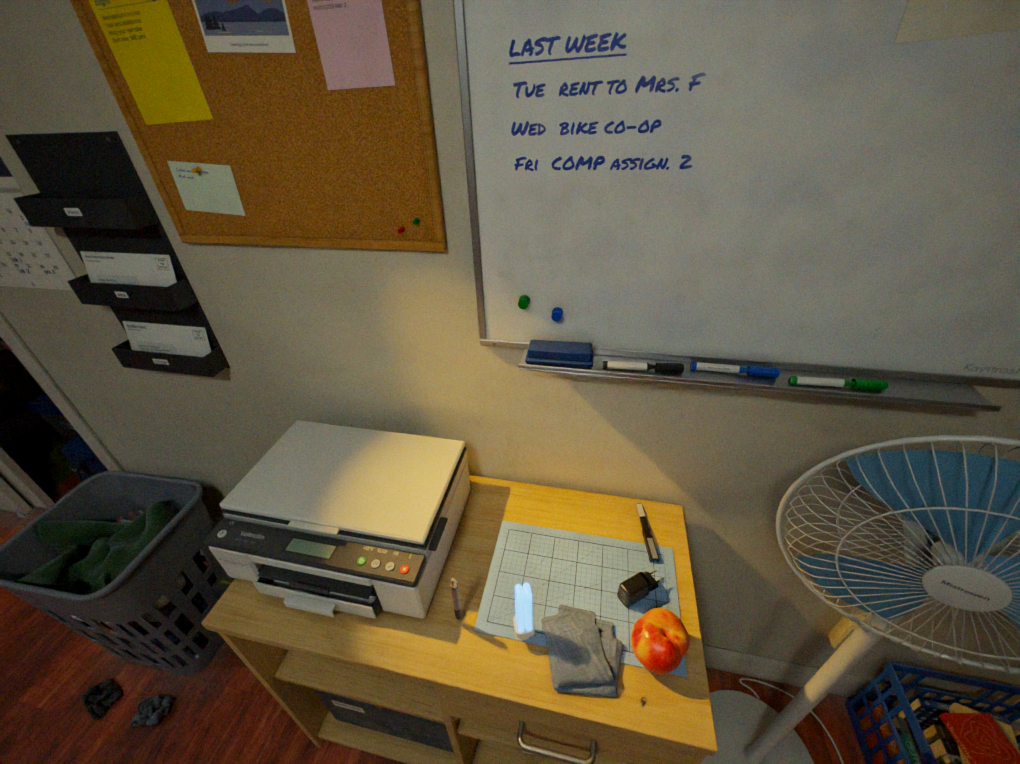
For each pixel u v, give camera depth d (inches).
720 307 27.91
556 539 36.25
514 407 37.26
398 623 31.26
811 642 47.02
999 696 45.20
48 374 49.65
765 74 20.99
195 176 30.88
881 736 44.53
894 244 23.83
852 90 20.63
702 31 20.61
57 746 50.05
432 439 37.66
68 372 48.77
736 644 50.41
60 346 46.37
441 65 24.18
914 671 43.73
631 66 21.94
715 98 21.93
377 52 24.08
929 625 41.39
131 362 41.90
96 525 51.29
